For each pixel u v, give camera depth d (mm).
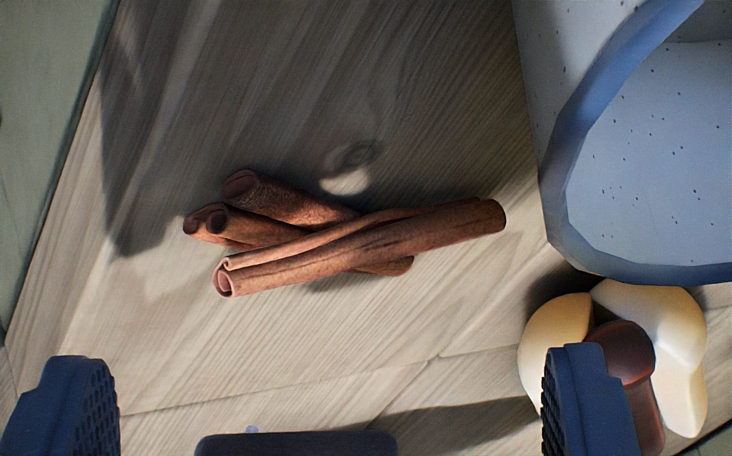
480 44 300
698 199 303
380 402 528
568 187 255
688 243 298
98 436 281
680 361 428
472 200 373
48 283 384
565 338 433
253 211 322
